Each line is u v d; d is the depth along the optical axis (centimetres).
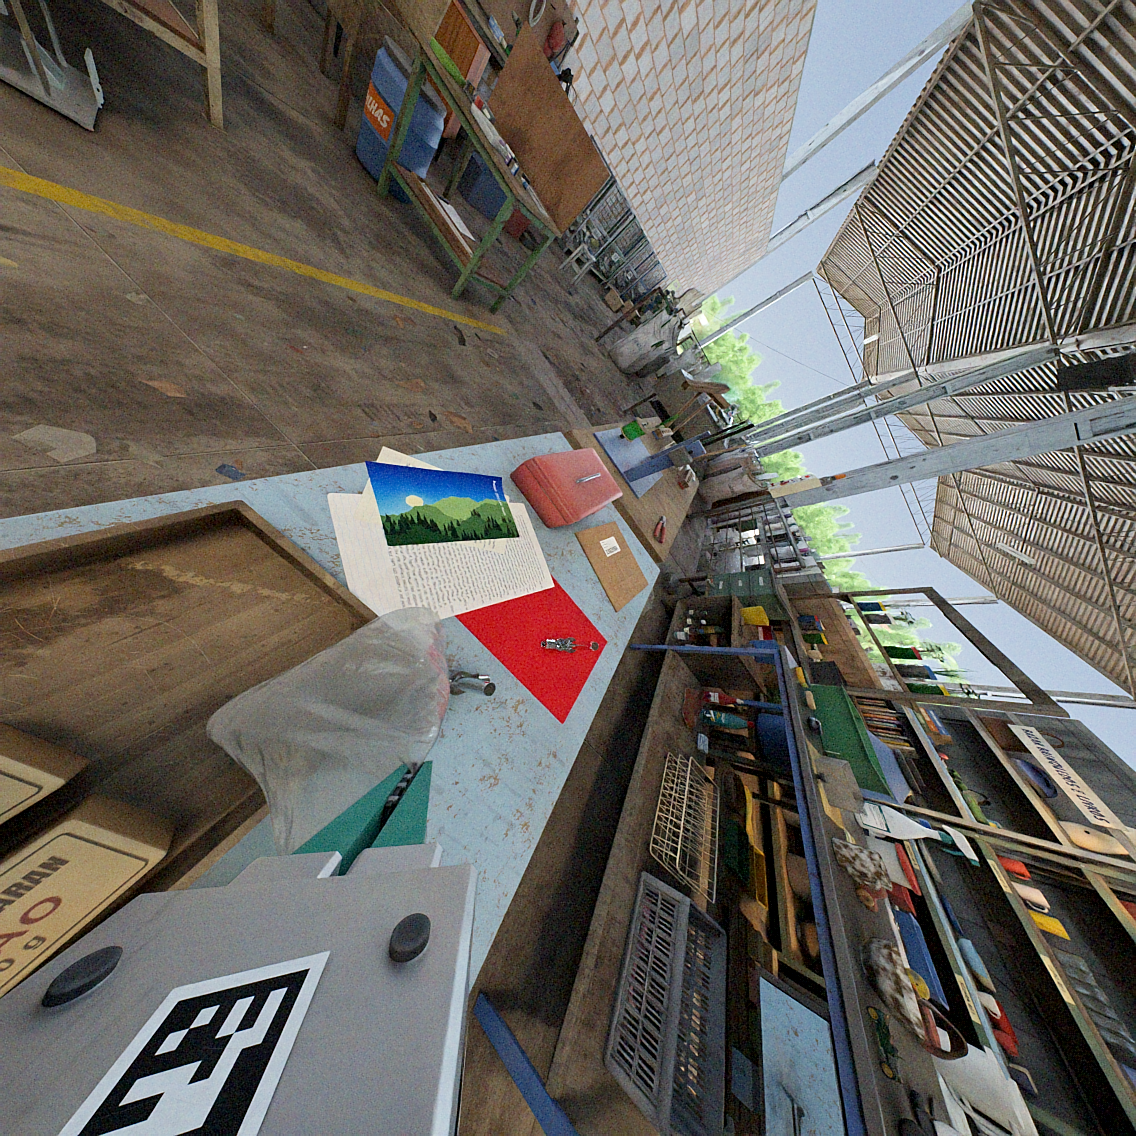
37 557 15.9
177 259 94.4
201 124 118.3
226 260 105.1
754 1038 96.2
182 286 92.6
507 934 88.2
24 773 13.3
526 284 314.6
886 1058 52.7
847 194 882.8
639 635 205.7
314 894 5.3
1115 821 162.0
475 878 5.8
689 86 411.4
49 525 18.5
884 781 114.0
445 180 268.1
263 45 162.8
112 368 75.1
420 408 142.9
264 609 23.4
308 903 5.1
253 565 23.9
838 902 67.2
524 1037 82.0
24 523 17.9
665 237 700.3
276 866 6.5
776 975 112.8
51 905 12.6
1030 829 190.2
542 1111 60.1
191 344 88.6
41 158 80.7
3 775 12.9
